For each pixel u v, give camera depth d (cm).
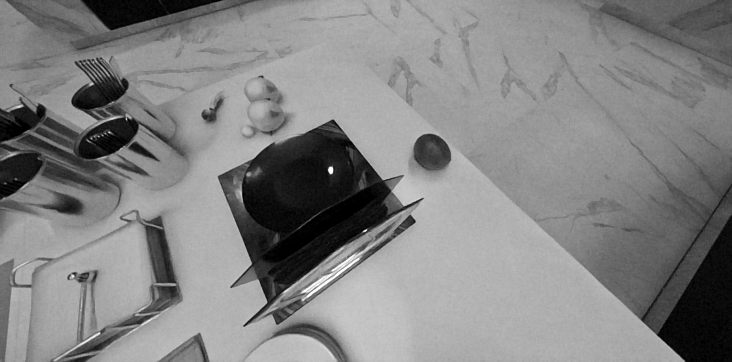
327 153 49.9
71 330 32.8
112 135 37.7
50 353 31.5
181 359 33.7
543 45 229.1
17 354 34.3
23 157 38.1
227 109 60.3
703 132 172.7
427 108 183.1
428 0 274.9
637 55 221.8
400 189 48.8
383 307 37.7
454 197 47.9
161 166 44.6
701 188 148.5
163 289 37.3
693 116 181.1
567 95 192.2
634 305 114.6
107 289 35.5
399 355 34.6
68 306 34.3
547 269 40.9
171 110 59.9
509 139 167.8
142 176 43.2
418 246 42.8
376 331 36.1
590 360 34.5
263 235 42.1
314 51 73.6
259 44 226.0
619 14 255.9
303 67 69.4
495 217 45.8
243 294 38.5
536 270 40.8
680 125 176.1
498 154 160.8
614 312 37.7
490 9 265.1
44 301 34.6
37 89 190.7
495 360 34.4
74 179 39.8
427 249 42.5
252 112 50.3
